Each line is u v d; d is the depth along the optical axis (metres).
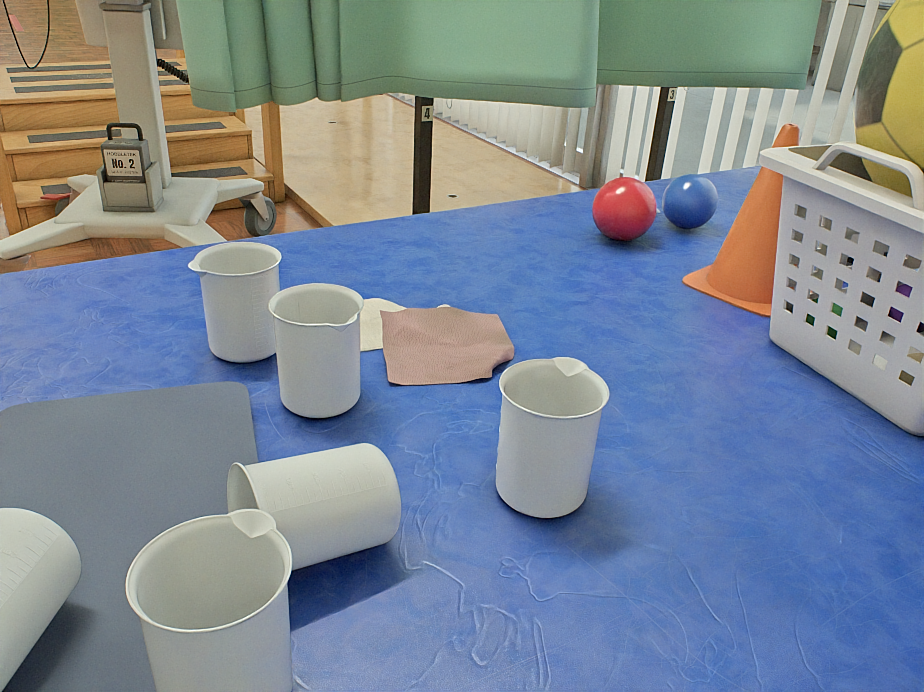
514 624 0.570
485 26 1.597
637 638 0.565
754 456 0.765
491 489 0.701
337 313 0.804
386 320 0.954
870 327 0.824
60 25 5.807
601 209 1.210
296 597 0.581
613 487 0.712
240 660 0.434
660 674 0.539
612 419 0.808
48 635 0.535
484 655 0.545
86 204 1.971
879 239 0.787
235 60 1.494
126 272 1.060
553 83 1.540
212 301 0.828
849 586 0.620
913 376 0.813
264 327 0.850
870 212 0.790
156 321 0.942
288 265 1.105
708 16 1.866
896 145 0.771
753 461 0.757
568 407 0.696
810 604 0.602
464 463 0.731
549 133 3.090
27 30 5.535
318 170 2.908
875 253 0.796
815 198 0.853
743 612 0.592
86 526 0.628
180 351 0.883
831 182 0.788
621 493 0.705
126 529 0.628
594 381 0.665
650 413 0.821
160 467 0.697
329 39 1.576
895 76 0.757
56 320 0.932
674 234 1.295
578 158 3.152
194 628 0.512
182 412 0.773
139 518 0.640
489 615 0.576
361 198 2.659
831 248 0.848
